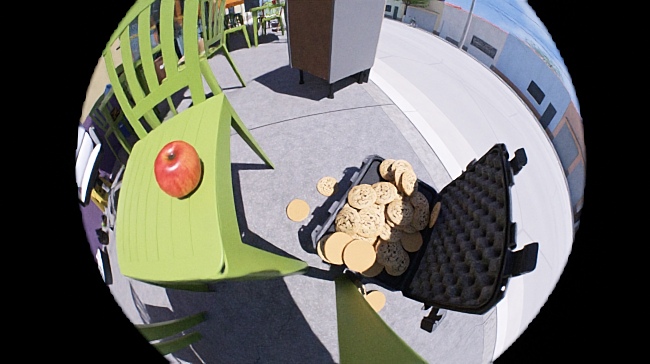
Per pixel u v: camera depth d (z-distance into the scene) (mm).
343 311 185
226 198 189
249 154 731
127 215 104
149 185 152
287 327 335
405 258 388
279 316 359
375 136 837
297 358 246
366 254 369
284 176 676
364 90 1106
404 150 795
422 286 268
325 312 385
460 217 317
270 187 643
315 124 863
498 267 110
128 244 76
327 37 636
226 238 147
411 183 468
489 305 70
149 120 515
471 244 223
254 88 1089
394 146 806
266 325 327
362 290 397
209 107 263
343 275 450
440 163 763
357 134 836
